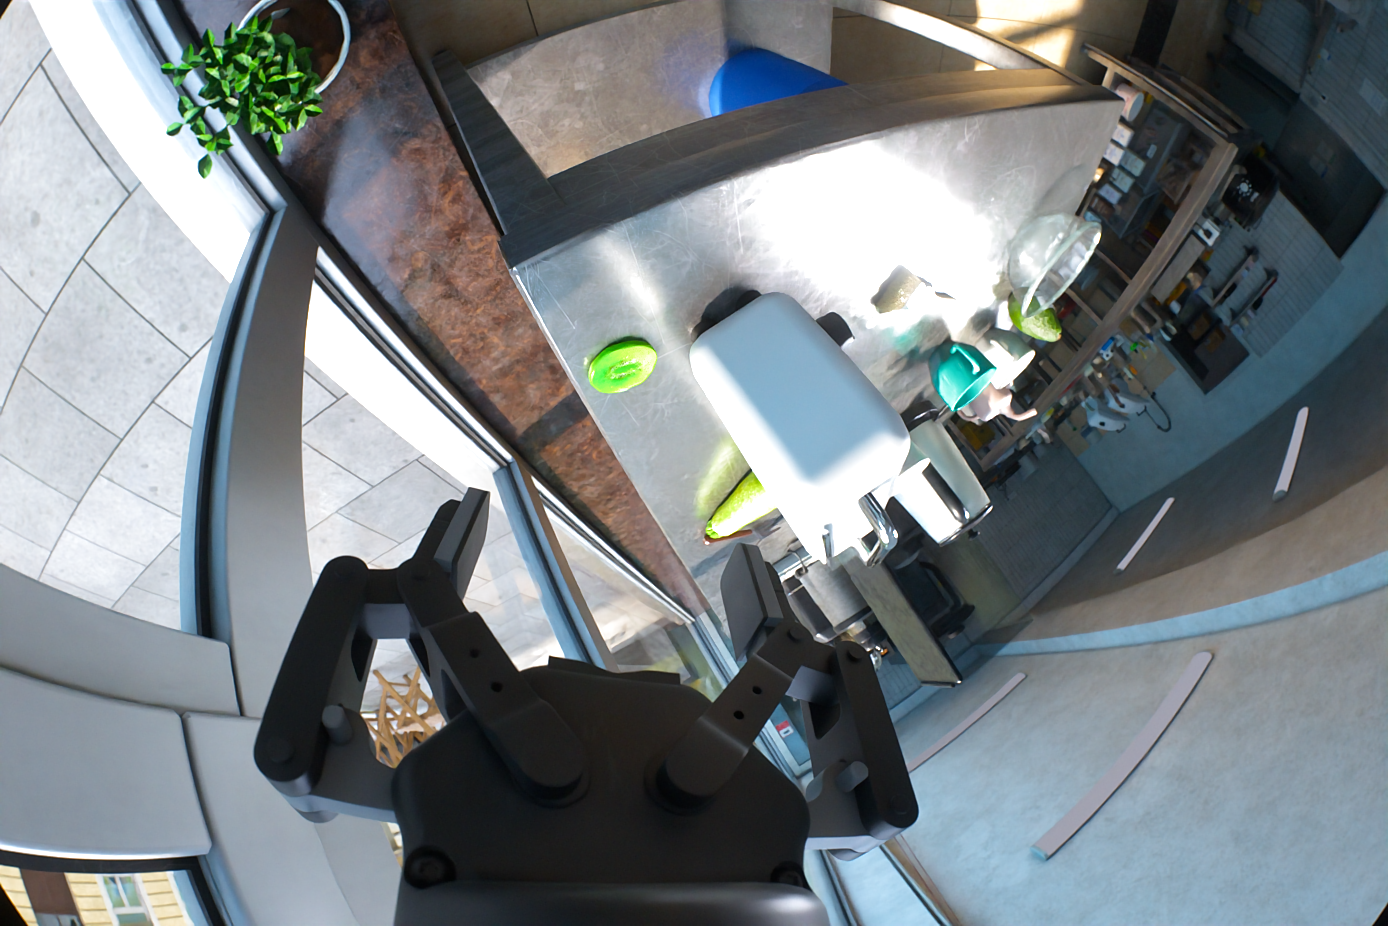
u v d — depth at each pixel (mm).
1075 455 6253
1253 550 1549
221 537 186
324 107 352
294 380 326
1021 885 1189
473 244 639
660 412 381
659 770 76
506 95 520
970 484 702
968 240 401
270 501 242
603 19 487
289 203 394
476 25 575
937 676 908
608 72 563
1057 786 1714
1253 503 2109
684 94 651
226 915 55
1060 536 5778
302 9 204
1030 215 420
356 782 57
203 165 188
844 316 404
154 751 70
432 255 612
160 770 68
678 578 2926
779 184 246
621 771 76
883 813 79
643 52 558
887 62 1025
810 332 275
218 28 181
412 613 90
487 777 66
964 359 555
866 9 509
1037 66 358
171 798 65
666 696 96
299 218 415
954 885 1505
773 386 267
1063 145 332
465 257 649
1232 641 1366
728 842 68
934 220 346
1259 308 2460
